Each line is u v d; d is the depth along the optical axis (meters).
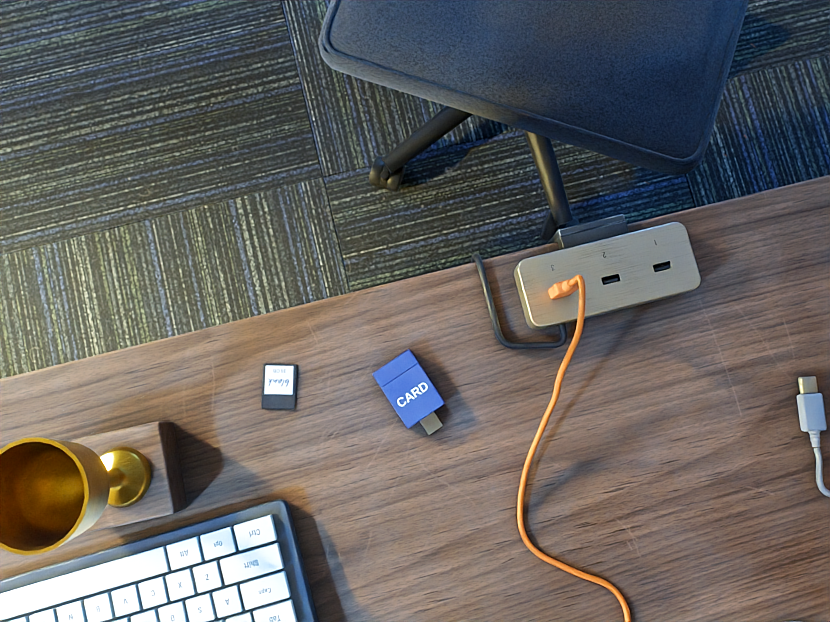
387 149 1.357
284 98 1.371
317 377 0.566
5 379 0.568
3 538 0.398
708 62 0.888
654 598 0.544
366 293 0.574
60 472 0.447
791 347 0.566
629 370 0.565
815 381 0.556
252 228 1.340
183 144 1.361
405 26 0.896
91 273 1.332
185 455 0.560
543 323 0.550
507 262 0.576
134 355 0.569
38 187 1.353
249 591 0.525
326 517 0.553
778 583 0.544
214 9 1.394
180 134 1.363
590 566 0.547
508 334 0.569
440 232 1.336
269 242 1.337
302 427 0.561
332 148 1.358
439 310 0.572
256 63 1.380
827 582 0.544
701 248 0.576
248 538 0.532
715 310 0.570
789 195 0.581
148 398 0.565
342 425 0.561
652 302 0.571
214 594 0.525
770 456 0.556
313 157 1.356
